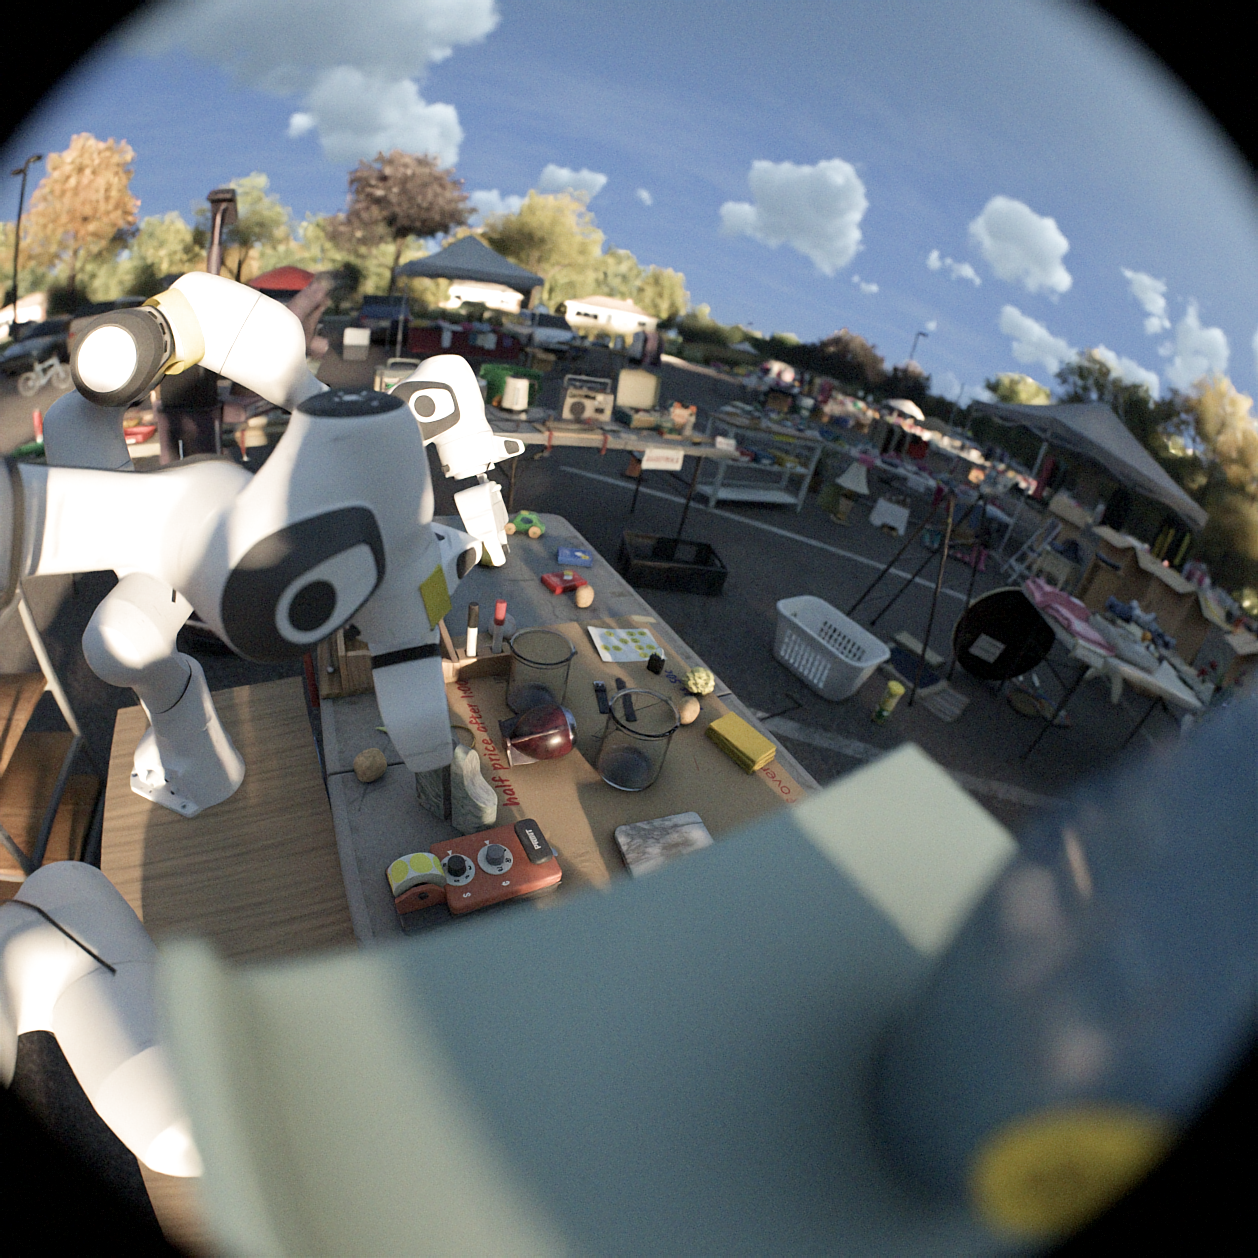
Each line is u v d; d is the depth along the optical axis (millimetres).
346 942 544
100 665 407
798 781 844
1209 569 28860
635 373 3369
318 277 1515
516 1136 51
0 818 633
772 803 790
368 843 582
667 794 770
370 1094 50
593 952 82
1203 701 1649
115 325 304
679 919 91
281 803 691
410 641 411
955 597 4146
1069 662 3557
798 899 98
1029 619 2564
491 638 1020
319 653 843
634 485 4674
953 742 2258
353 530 262
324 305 1650
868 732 2213
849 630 2554
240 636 228
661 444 2970
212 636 1655
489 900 520
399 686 371
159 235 44127
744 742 864
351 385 6835
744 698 2264
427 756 381
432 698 368
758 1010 75
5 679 754
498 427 2552
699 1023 72
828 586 3610
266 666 1760
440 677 382
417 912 501
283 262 47867
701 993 77
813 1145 52
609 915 89
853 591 3644
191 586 228
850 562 4198
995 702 2685
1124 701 3161
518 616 1108
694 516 4267
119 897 230
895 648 2948
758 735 886
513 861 566
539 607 1157
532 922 85
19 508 133
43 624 1480
